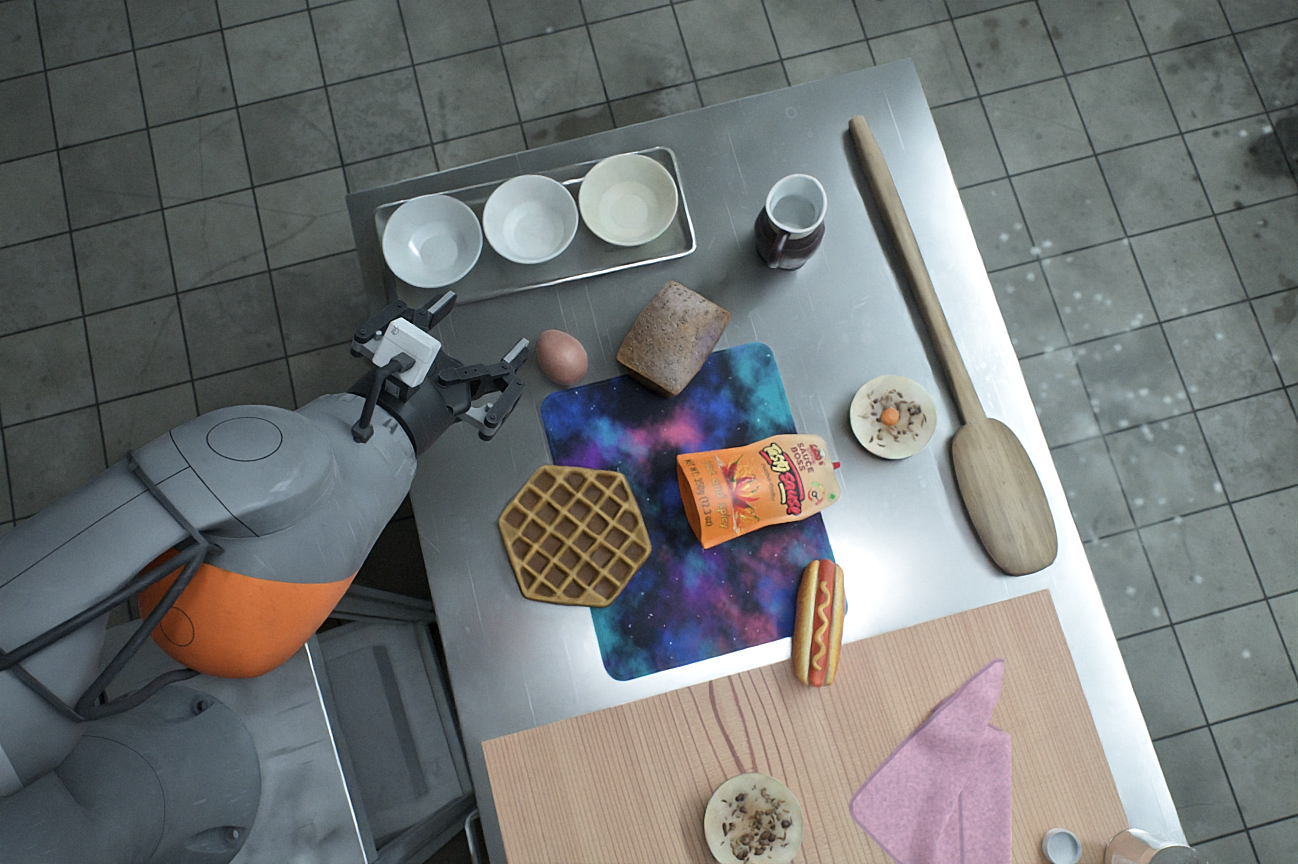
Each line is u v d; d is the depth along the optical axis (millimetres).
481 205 1414
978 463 1306
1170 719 2060
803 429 1348
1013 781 1253
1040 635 1289
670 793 1251
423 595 2116
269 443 647
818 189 1275
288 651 683
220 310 2246
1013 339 2226
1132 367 2212
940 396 1356
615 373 1365
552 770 1257
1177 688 2072
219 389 2209
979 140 2323
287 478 638
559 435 1345
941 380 1361
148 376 2215
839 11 2392
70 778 1016
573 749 1262
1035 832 1240
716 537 1275
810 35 2380
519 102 2347
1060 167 2309
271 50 2377
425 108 2345
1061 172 2306
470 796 1854
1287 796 2028
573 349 1315
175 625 652
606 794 1251
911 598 1302
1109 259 2263
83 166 2318
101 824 953
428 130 2333
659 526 1319
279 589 650
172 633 655
